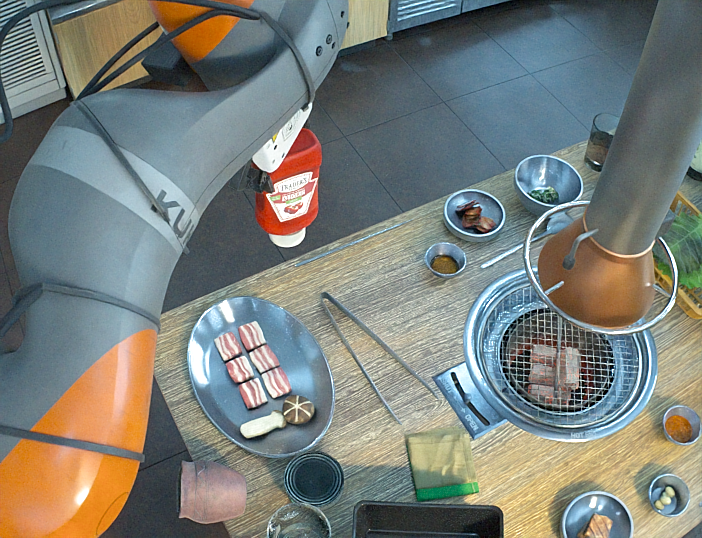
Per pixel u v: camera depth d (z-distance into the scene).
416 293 1.248
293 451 1.058
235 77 0.586
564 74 2.741
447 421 1.112
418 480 1.043
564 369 1.226
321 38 0.544
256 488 1.041
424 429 1.103
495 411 1.120
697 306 1.245
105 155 0.469
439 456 1.069
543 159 1.373
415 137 2.497
